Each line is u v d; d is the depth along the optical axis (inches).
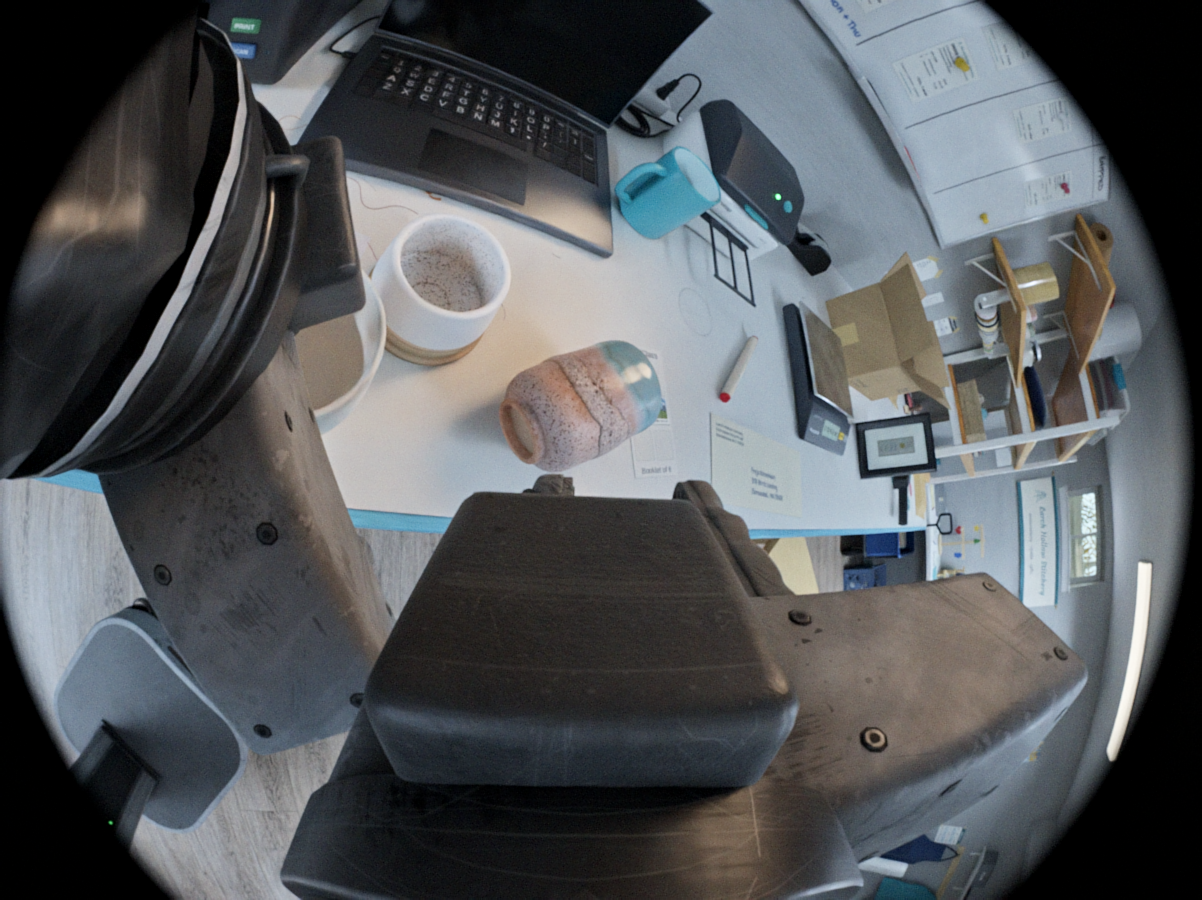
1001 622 2.07
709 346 19.85
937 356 33.52
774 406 23.19
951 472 106.29
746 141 16.04
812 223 33.94
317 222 2.20
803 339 25.19
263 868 22.09
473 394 12.06
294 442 2.61
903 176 24.74
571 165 15.20
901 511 38.40
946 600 2.44
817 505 25.36
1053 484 74.90
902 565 116.53
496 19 10.78
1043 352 45.70
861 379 32.08
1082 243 18.78
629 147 19.08
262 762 27.50
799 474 23.97
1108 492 57.53
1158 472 27.74
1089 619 56.38
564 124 15.49
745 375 21.59
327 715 2.61
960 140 17.95
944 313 44.09
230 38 4.91
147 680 17.04
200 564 2.07
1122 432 45.82
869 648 2.09
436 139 11.41
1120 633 40.14
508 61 12.86
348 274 2.43
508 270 10.30
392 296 8.85
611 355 11.55
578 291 15.14
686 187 14.78
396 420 10.56
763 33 15.78
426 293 11.15
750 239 20.42
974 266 32.86
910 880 70.28
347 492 9.52
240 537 2.22
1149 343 25.19
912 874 71.20
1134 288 19.50
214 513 2.11
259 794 25.92
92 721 11.80
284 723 2.43
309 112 9.02
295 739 2.49
